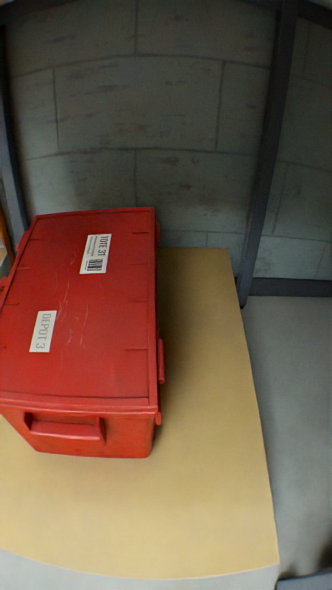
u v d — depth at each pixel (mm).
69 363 398
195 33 569
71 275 506
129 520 457
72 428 390
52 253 539
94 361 405
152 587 512
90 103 657
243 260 943
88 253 544
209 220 909
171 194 847
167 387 637
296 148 768
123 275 514
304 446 757
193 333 732
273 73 594
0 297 466
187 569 409
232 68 629
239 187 844
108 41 560
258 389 869
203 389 641
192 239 947
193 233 934
